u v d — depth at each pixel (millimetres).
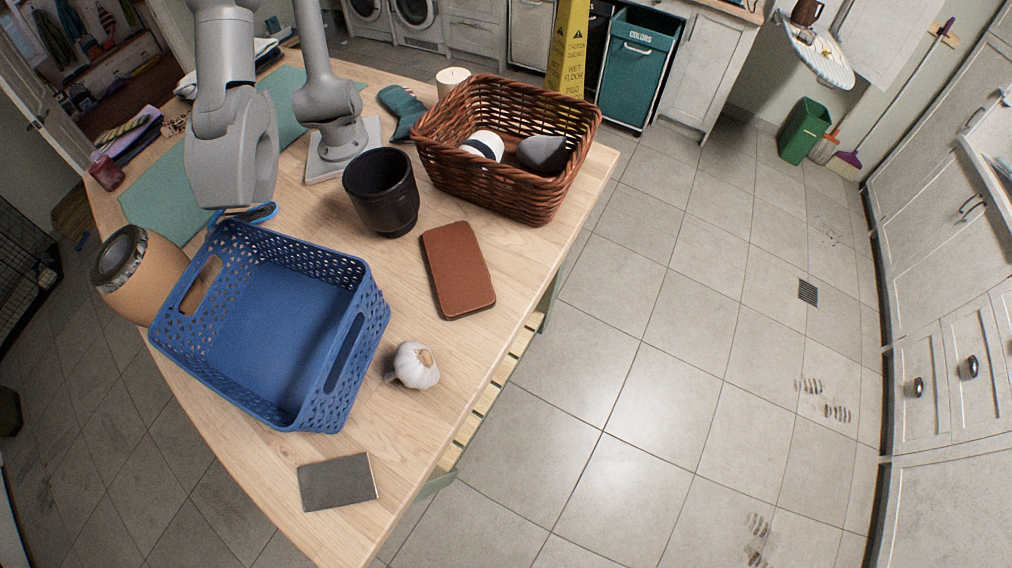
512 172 444
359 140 610
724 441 1086
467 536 910
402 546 872
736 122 2303
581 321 1386
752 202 1816
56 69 2222
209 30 236
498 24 2186
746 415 1138
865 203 1886
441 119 555
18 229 1143
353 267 386
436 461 357
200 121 262
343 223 534
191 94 727
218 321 399
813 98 1873
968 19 889
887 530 682
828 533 811
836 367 1225
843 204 1861
